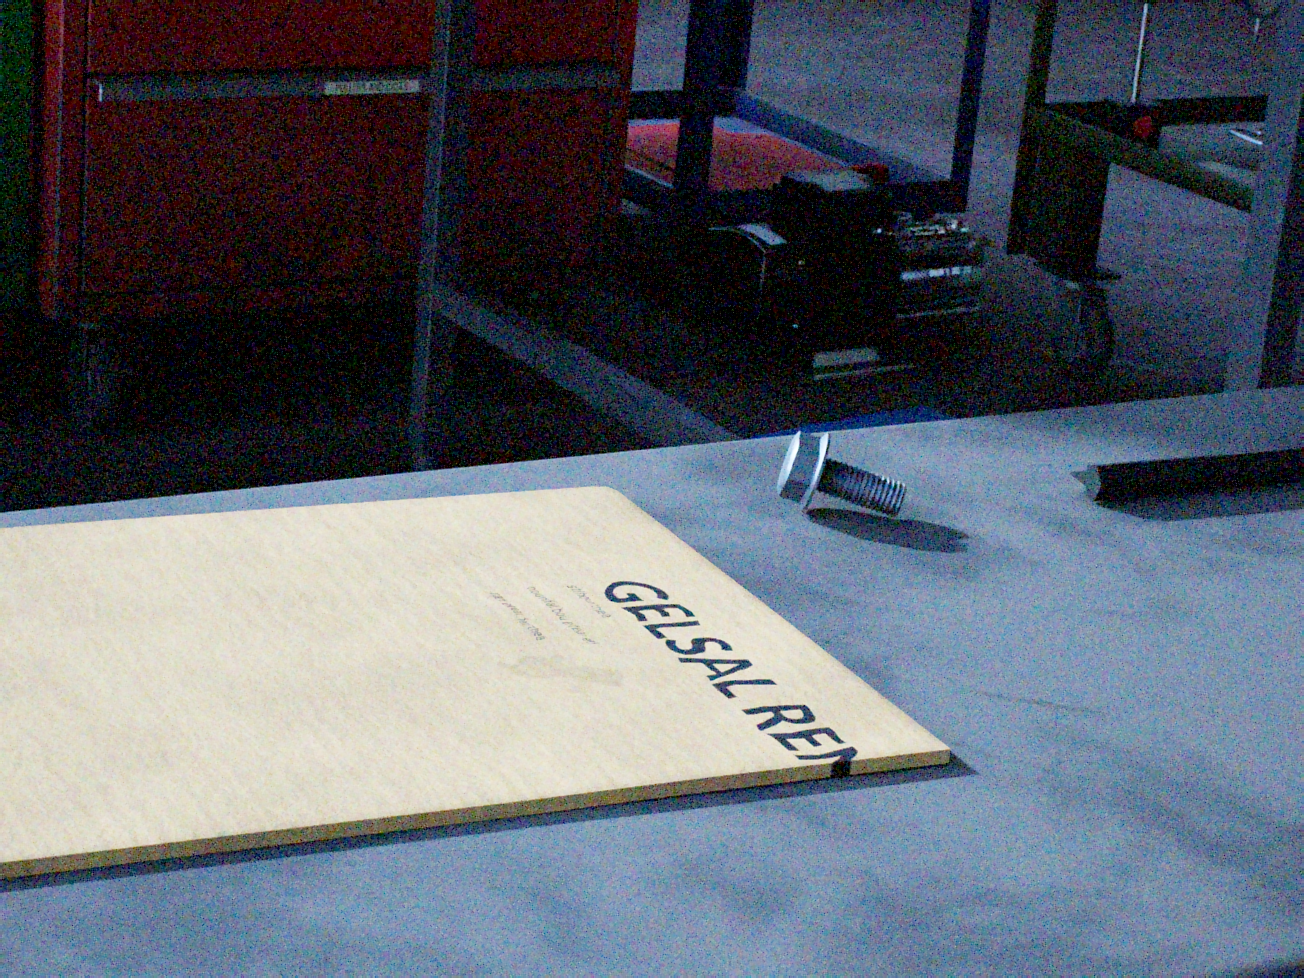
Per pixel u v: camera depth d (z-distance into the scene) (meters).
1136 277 4.404
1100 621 0.904
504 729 0.780
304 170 3.324
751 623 0.865
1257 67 6.119
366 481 0.967
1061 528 0.981
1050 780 0.790
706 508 0.970
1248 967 0.700
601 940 0.684
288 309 3.874
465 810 0.735
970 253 3.880
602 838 0.734
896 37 6.100
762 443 1.039
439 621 0.846
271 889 0.694
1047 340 4.040
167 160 3.240
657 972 0.672
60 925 0.670
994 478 1.024
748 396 3.685
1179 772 0.802
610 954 0.678
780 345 3.890
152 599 0.844
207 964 0.658
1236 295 4.353
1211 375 3.946
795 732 0.793
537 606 0.863
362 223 3.380
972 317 4.119
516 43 3.404
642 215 4.508
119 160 3.213
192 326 3.767
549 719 0.788
